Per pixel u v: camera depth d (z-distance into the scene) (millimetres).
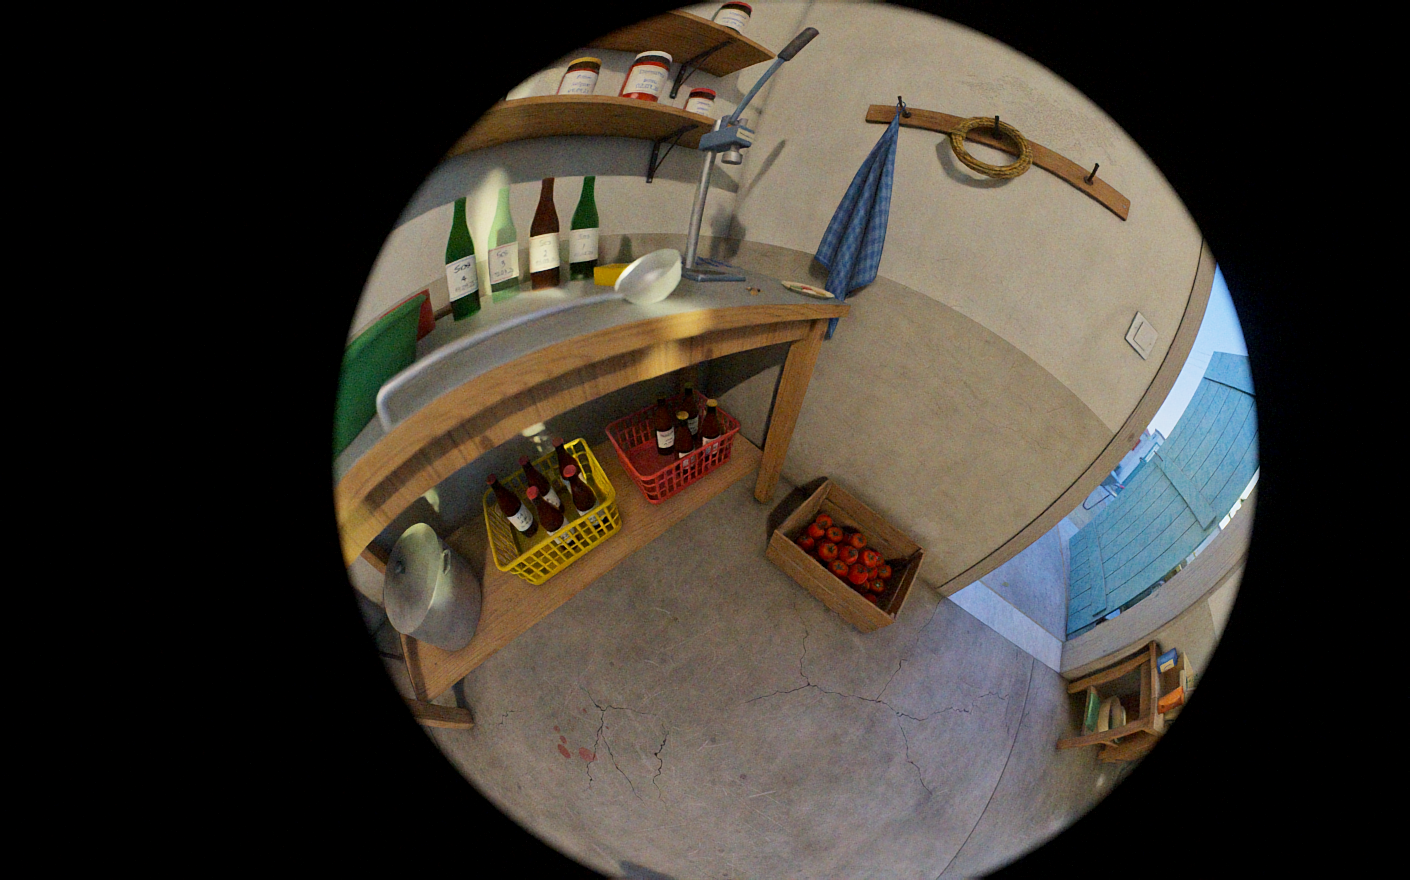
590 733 310
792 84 288
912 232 478
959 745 446
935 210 411
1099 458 396
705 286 405
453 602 198
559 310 179
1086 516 1834
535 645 417
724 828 199
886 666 690
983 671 678
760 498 1065
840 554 861
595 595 623
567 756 213
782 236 680
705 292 368
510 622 322
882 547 969
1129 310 213
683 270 463
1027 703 534
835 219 497
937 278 508
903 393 716
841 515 1029
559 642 466
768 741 458
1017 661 703
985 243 389
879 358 712
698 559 835
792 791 337
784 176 550
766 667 632
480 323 176
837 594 739
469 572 303
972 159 245
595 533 541
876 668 681
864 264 529
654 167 398
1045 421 484
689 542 870
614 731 349
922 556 827
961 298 498
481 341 114
